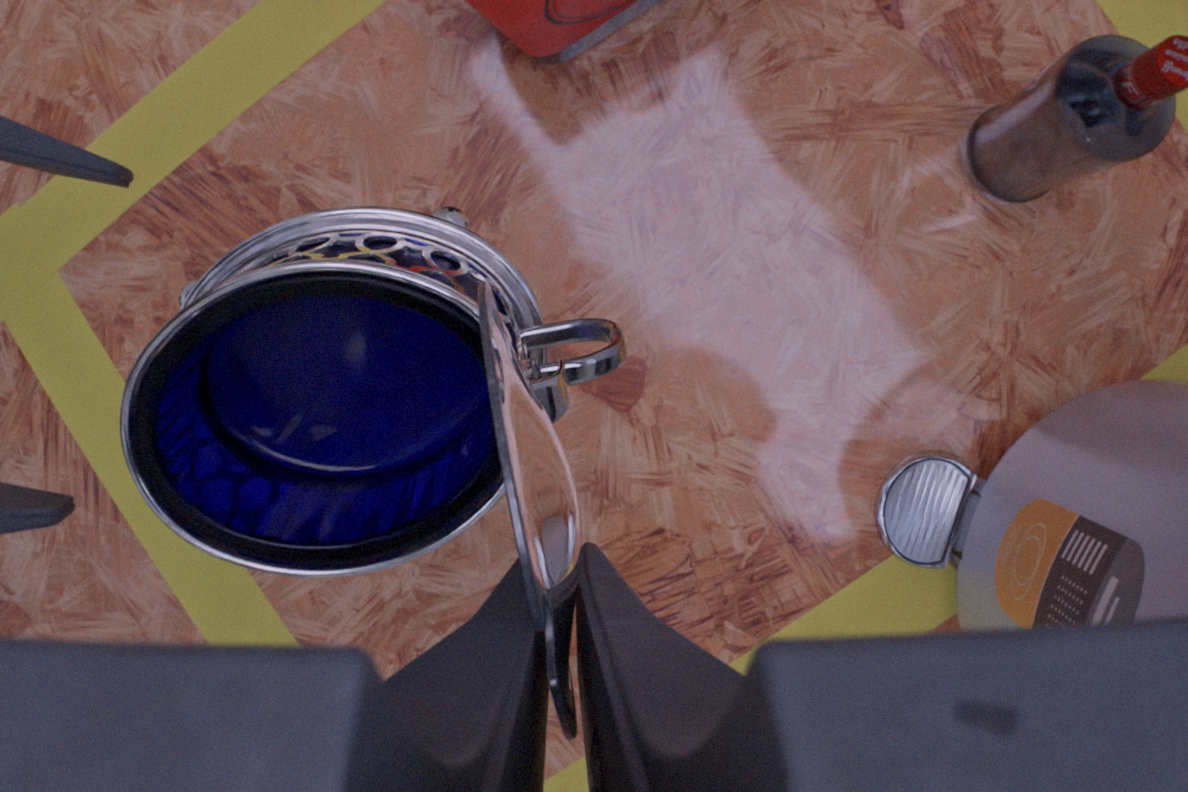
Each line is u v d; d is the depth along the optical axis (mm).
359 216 183
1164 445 280
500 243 419
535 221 417
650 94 411
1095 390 381
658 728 72
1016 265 406
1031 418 410
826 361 414
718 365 417
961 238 407
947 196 406
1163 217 401
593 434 421
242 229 425
